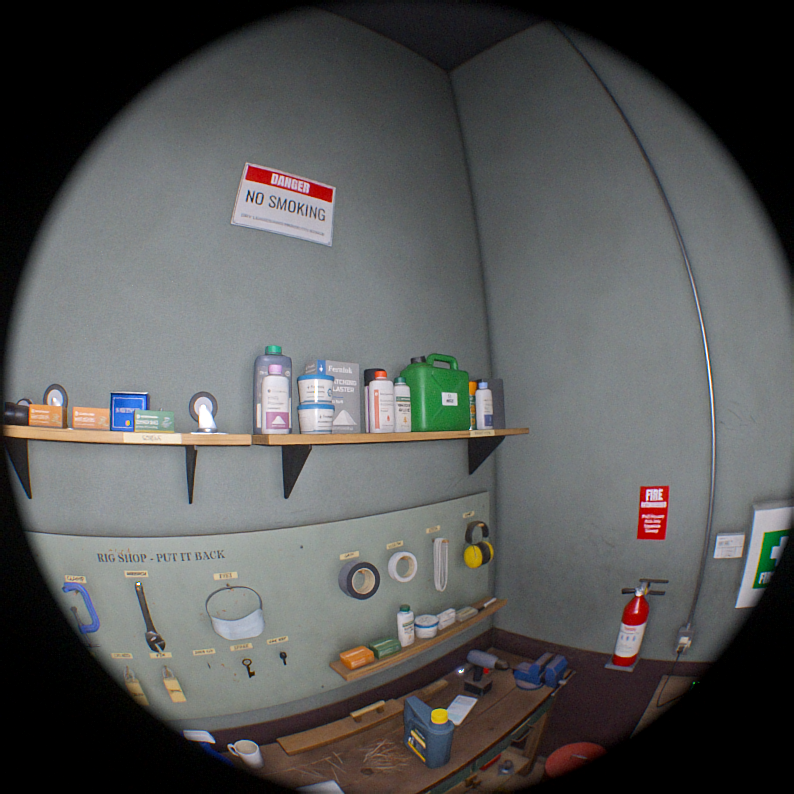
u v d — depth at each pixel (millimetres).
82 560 542
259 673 799
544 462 1431
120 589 600
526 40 1335
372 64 1381
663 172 960
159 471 755
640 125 981
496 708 972
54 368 565
